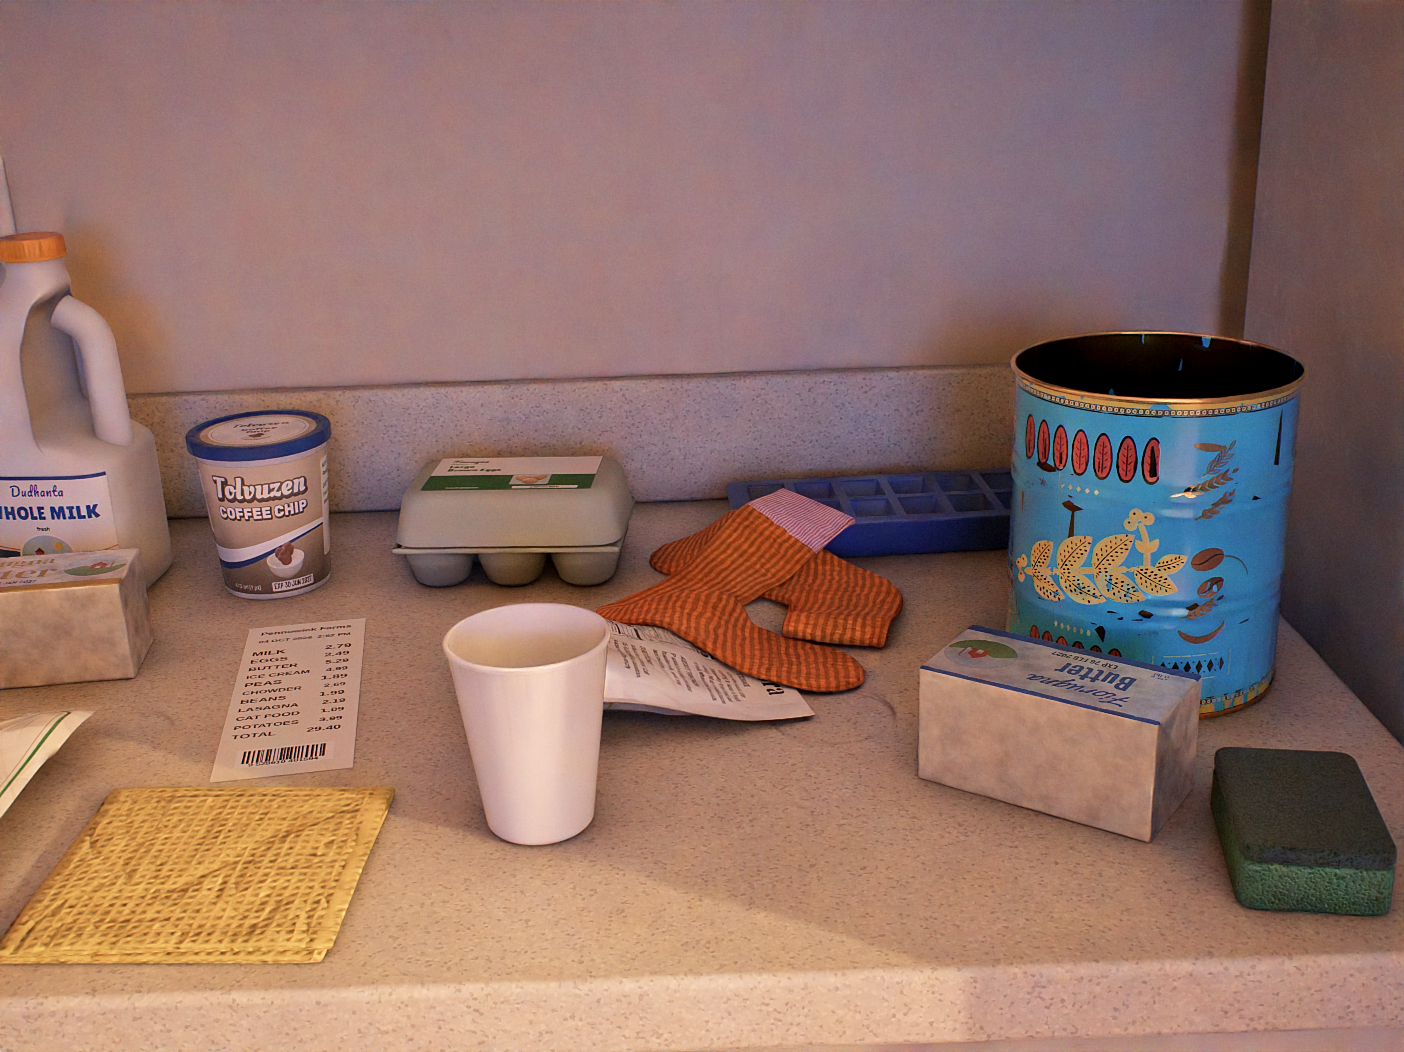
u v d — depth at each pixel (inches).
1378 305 36.16
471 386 47.59
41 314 41.71
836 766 32.53
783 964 26.18
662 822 30.65
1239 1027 26.24
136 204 46.52
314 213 46.64
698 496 48.74
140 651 38.51
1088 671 30.58
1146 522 32.45
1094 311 47.80
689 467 48.42
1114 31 45.04
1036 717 29.85
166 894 28.43
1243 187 46.57
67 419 42.31
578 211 46.68
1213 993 26.00
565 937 27.12
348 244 46.96
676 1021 26.12
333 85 45.40
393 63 45.21
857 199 46.61
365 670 37.82
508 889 28.60
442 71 45.29
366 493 48.64
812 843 29.73
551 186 46.42
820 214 46.75
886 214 46.77
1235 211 46.80
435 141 45.96
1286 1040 27.28
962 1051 27.32
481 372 48.32
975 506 44.88
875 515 44.78
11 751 31.80
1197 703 30.36
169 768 33.46
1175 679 30.13
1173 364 37.09
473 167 46.22
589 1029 26.16
